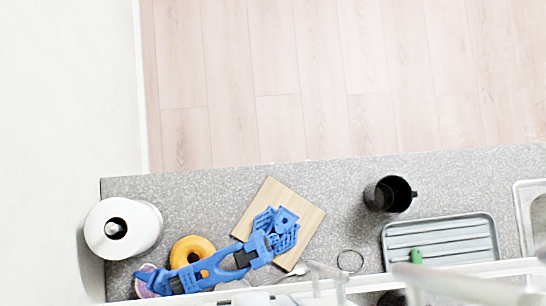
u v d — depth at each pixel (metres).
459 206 1.255
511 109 2.290
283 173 1.220
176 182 1.191
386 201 1.231
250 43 2.203
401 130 2.222
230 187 1.203
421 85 2.260
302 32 2.234
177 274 0.973
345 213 1.223
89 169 1.091
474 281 0.213
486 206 1.263
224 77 2.171
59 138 0.885
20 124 0.703
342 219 1.220
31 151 0.739
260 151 2.145
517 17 2.354
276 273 1.187
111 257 0.923
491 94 2.289
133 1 2.065
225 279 0.950
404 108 2.237
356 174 1.239
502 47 2.326
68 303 0.862
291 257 1.185
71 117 0.976
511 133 2.275
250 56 2.195
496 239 1.236
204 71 2.165
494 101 2.286
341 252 1.204
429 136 2.232
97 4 1.323
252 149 2.142
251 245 0.936
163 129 2.114
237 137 2.142
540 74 2.328
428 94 2.258
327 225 1.215
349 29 2.259
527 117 2.293
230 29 2.202
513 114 2.288
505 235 1.258
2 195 0.624
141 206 0.982
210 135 2.131
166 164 2.096
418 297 0.282
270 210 1.179
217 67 2.173
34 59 0.784
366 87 2.232
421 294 0.282
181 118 2.128
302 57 2.219
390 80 2.248
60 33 0.944
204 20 2.195
